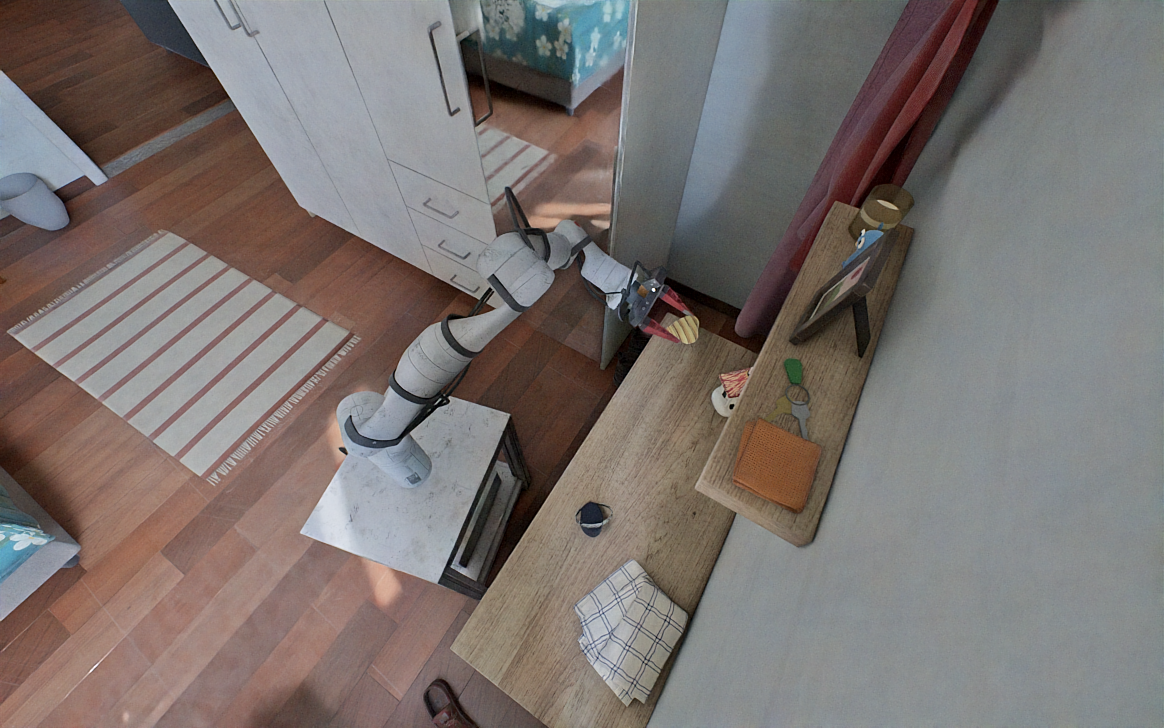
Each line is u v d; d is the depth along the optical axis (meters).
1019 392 0.267
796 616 0.404
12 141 2.209
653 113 1.120
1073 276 0.273
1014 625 0.193
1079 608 0.171
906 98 0.676
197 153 2.694
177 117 2.884
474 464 1.116
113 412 1.818
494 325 0.723
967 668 0.205
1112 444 0.192
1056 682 0.166
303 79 1.507
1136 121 0.291
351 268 2.229
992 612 0.207
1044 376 0.253
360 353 1.973
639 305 0.994
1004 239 0.385
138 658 1.392
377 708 1.333
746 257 1.804
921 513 0.300
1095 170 0.307
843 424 0.514
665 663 0.770
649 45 0.936
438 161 1.445
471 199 1.501
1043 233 0.330
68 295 2.127
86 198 2.479
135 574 1.514
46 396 1.853
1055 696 0.164
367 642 1.418
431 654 1.404
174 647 1.407
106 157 2.667
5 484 1.504
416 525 1.040
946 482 0.291
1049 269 0.300
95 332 2.013
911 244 0.665
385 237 2.071
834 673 0.303
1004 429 0.263
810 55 1.209
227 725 1.310
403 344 1.999
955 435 0.308
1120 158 0.287
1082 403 0.218
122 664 1.383
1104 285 0.244
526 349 1.991
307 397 1.860
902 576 0.285
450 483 1.091
